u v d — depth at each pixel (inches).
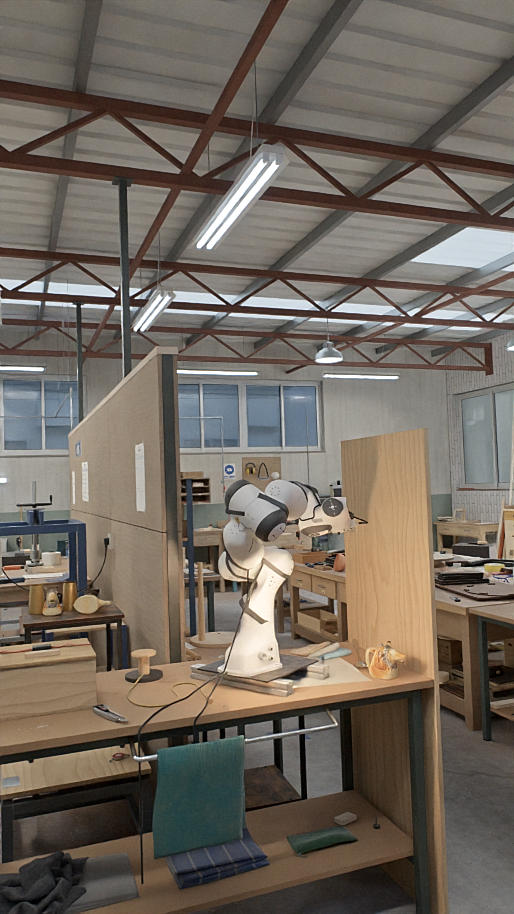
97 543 177.93
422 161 166.06
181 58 133.79
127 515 131.68
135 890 79.97
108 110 139.58
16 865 86.55
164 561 101.94
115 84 141.41
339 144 157.50
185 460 384.29
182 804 71.41
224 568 89.15
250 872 83.27
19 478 352.90
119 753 106.76
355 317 266.62
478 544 306.84
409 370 439.22
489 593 160.73
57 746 70.40
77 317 229.63
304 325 365.20
